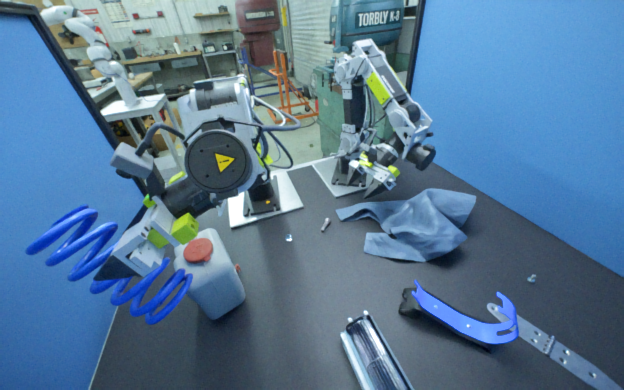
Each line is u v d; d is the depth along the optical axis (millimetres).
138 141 2231
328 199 819
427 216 592
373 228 691
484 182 759
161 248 263
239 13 3661
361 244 647
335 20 1367
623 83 440
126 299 285
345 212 751
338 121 1846
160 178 286
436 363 418
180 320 523
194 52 4825
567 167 550
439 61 801
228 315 522
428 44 825
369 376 411
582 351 413
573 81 503
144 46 4986
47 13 1557
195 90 297
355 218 728
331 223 723
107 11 4533
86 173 582
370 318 455
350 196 821
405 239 627
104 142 693
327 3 3322
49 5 4173
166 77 5402
